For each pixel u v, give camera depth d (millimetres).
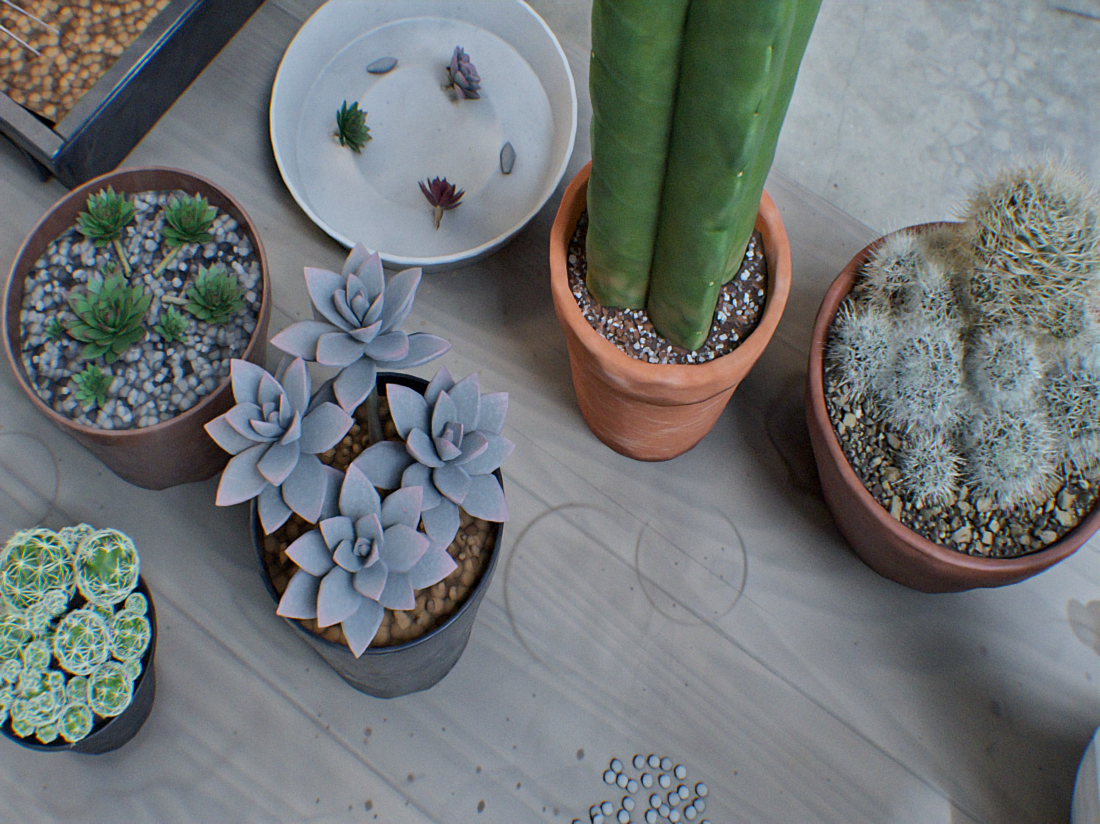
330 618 452
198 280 566
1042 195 520
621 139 474
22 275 578
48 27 675
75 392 555
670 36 428
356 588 450
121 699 503
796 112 1683
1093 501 552
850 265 590
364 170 693
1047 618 607
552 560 609
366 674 529
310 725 573
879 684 591
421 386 539
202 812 556
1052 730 586
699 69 428
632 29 428
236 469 467
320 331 485
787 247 567
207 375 562
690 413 578
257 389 474
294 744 570
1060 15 1768
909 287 560
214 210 587
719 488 628
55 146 620
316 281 476
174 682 579
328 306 477
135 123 683
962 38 1744
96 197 580
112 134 669
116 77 638
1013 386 536
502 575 605
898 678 593
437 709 578
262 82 717
